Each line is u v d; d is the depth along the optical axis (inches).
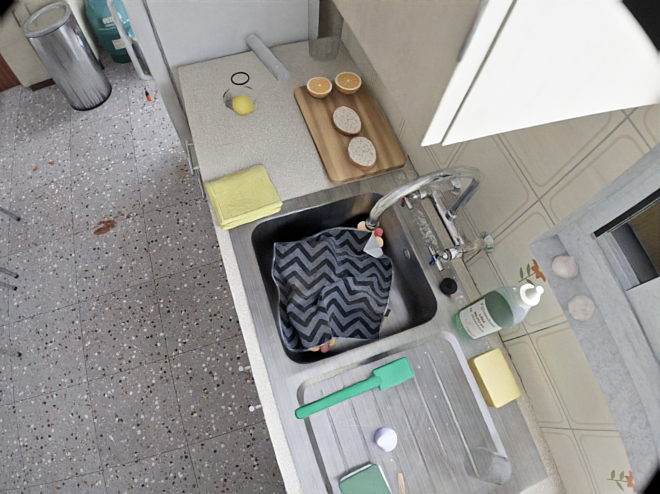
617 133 15.34
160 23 36.32
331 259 35.75
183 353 62.42
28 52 73.19
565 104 10.40
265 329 29.52
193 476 54.93
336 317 35.74
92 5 73.53
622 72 9.51
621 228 26.72
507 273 27.05
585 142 17.30
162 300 65.88
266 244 37.58
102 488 53.06
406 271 35.74
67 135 79.86
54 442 55.13
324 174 35.86
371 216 23.11
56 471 53.33
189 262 69.02
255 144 36.90
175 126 50.83
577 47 7.93
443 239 33.67
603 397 20.31
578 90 9.84
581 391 22.16
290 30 42.83
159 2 34.15
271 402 27.48
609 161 16.26
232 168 35.62
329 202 34.60
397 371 27.07
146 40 37.51
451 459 26.53
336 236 39.84
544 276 23.23
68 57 69.15
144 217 72.30
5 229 69.78
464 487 25.74
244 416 59.00
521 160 22.29
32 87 84.27
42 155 77.42
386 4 9.47
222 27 39.46
